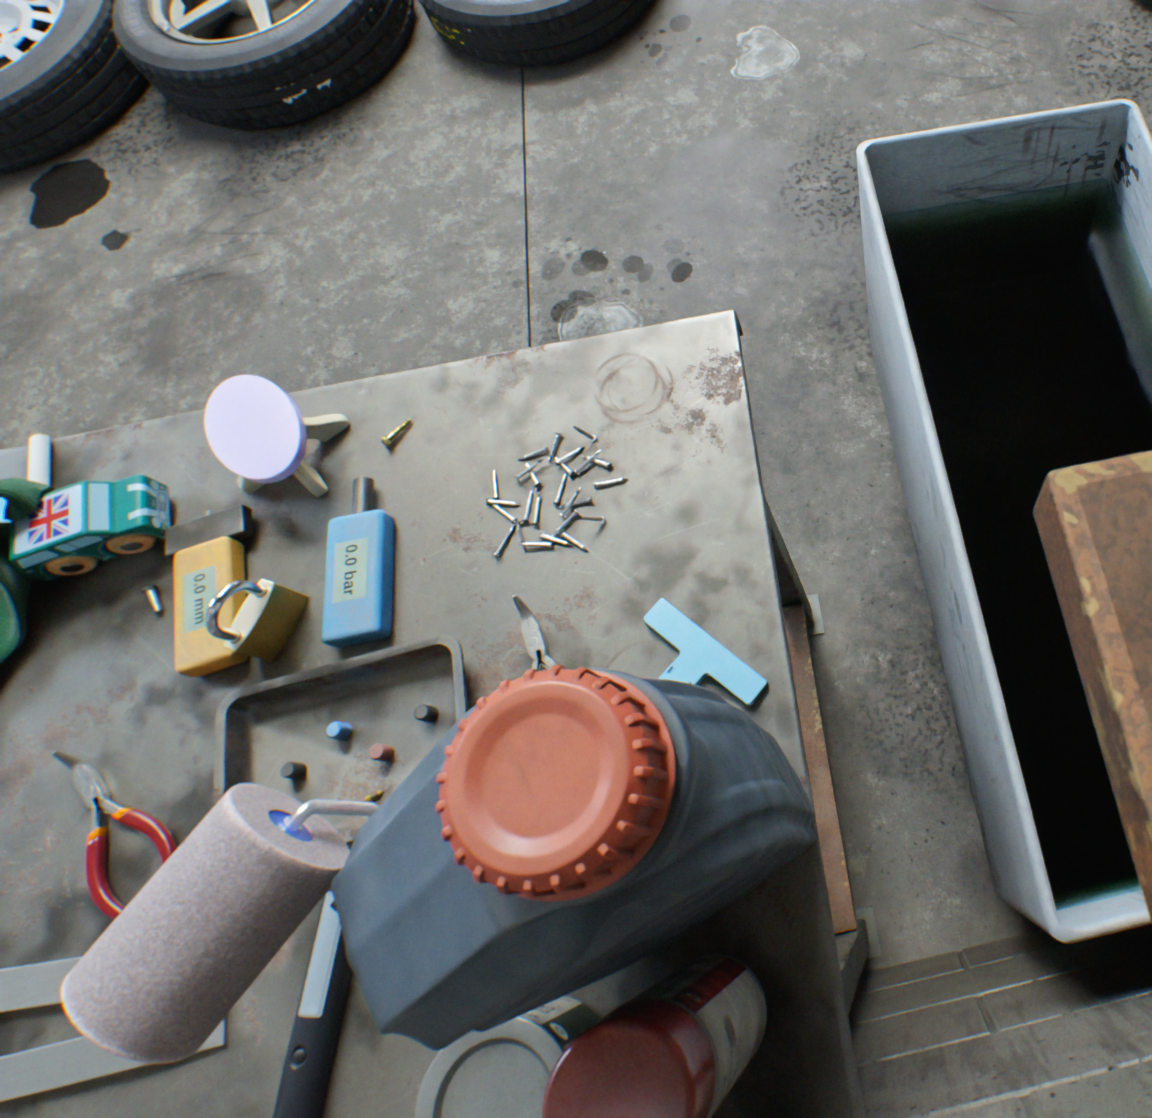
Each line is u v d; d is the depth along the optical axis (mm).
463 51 2080
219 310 1814
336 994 525
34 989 528
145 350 1775
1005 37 2124
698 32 2141
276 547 658
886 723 1458
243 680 616
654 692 297
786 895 558
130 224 1915
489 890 271
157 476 684
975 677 934
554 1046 455
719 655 615
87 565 642
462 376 719
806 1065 519
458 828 248
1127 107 1160
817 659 1503
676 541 658
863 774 1424
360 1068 518
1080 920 786
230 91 1897
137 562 654
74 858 567
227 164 1984
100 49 1952
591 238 1880
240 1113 508
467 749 257
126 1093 511
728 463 684
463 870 276
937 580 1157
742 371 719
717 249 1865
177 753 595
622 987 537
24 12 1983
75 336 1792
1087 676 184
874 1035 867
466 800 251
